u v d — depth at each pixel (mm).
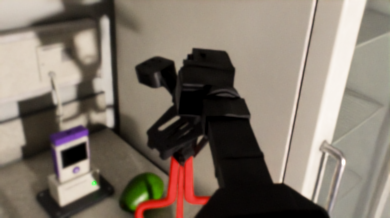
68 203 800
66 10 867
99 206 814
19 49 789
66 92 943
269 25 628
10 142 874
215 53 500
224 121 387
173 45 806
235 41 687
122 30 916
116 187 868
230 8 673
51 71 846
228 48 703
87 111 995
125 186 874
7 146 872
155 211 822
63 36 847
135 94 959
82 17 901
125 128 1041
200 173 871
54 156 760
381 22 979
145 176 809
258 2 629
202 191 886
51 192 805
